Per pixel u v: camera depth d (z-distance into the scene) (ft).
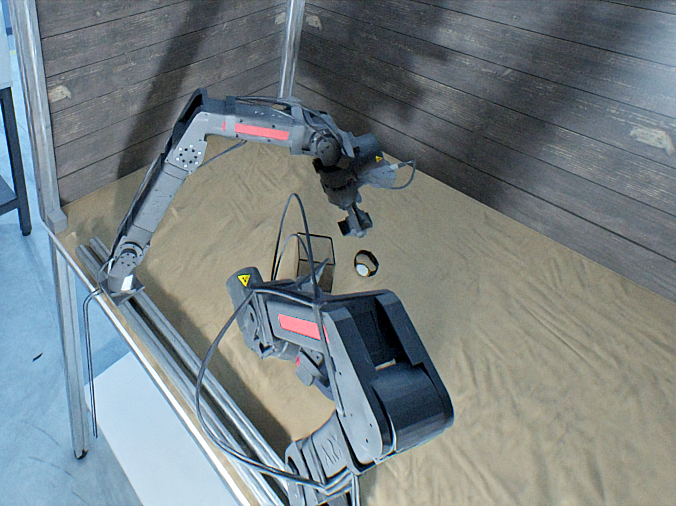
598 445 2.938
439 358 3.304
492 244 4.148
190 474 4.778
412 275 3.850
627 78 3.583
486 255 4.047
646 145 3.611
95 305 7.200
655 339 3.504
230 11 4.932
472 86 4.341
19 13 3.420
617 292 3.807
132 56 4.338
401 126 4.948
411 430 1.638
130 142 4.681
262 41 5.419
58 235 4.133
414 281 3.804
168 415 5.193
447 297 3.697
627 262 3.889
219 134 2.982
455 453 2.857
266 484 2.634
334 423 1.956
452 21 4.321
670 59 3.404
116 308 3.547
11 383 6.294
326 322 1.800
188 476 4.765
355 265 3.833
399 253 4.029
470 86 4.353
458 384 3.171
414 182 4.783
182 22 4.574
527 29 3.931
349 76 5.252
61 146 4.190
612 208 3.857
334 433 1.976
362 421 1.691
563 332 3.509
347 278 3.803
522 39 3.973
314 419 2.963
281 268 3.864
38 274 7.666
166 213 4.356
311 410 3.002
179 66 4.746
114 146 4.570
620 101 3.645
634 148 3.662
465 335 3.450
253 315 2.471
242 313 2.678
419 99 4.730
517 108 4.131
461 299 3.688
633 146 3.663
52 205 4.219
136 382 5.465
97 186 4.608
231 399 2.970
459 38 4.315
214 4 4.757
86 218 4.299
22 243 8.195
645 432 3.011
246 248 4.027
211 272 3.818
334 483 1.973
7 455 5.654
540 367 3.293
